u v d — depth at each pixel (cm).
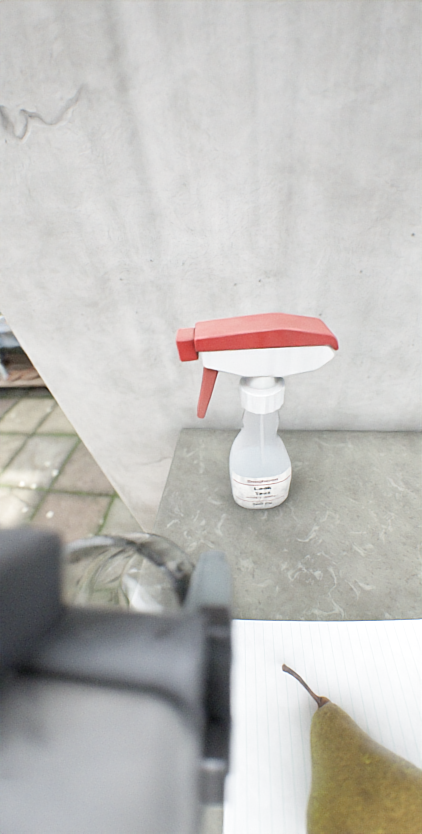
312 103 15.2
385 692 16.4
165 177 19.1
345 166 17.3
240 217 20.4
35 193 20.5
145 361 31.5
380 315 24.3
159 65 14.7
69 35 13.7
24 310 28.4
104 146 18.0
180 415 37.1
